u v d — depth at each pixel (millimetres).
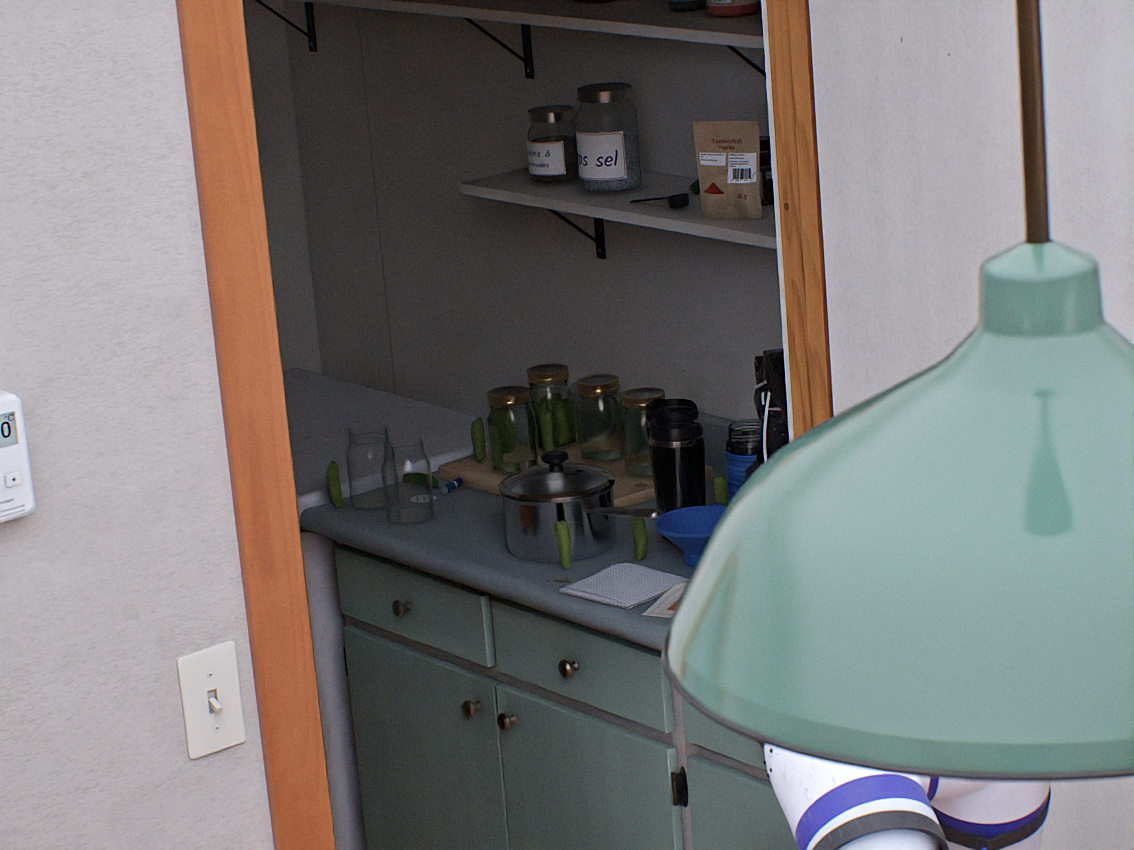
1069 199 3314
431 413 5567
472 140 5483
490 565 4723
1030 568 1342
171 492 3138
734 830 4414
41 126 2973
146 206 3062
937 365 1471
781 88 3704
